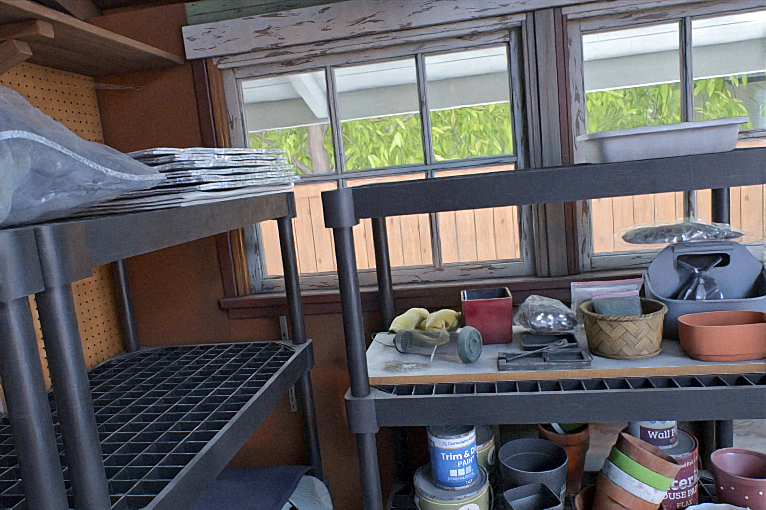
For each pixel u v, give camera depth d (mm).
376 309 1617
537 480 1270
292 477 1503
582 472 1456
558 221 1503
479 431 1461
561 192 1010
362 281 1656
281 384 1343
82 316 1546
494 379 1159
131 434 1089
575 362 1131
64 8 1575
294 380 1433
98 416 1195
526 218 1551
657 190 983
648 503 1128
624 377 1116
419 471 1289
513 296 1546
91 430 716
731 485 1218
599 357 1183
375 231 1502
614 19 1438
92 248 729
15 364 620
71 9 1598
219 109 1618
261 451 1765
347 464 1723
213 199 1110
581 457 1431
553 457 1394
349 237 1105
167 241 903
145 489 901
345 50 1535
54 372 691
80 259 701
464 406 1102
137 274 1741
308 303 1634
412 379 1188
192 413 1157
